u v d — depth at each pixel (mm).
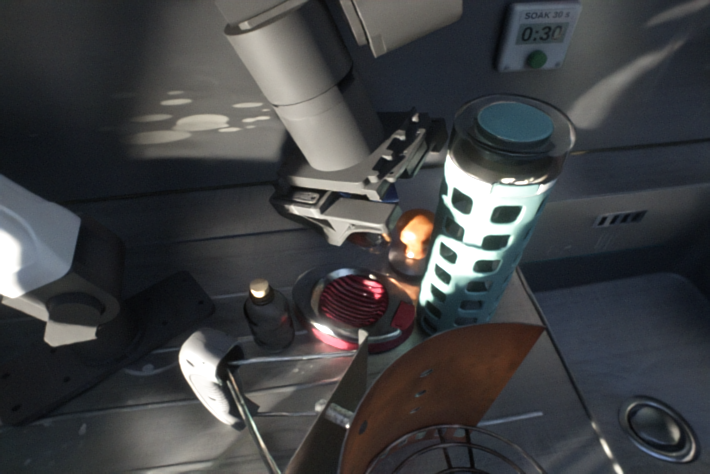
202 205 578
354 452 229
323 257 520
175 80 475
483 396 293
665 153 646
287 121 271
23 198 299
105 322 364
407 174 290
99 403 402
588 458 366
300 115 261
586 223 624
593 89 563
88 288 327
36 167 533
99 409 398
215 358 232
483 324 216
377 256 521
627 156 641
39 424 390
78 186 565
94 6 407
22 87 456
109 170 554
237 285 494
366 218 286
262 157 573
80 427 387
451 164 289
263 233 547
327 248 530
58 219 323
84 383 403
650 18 498
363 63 492
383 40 238
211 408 323
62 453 374
